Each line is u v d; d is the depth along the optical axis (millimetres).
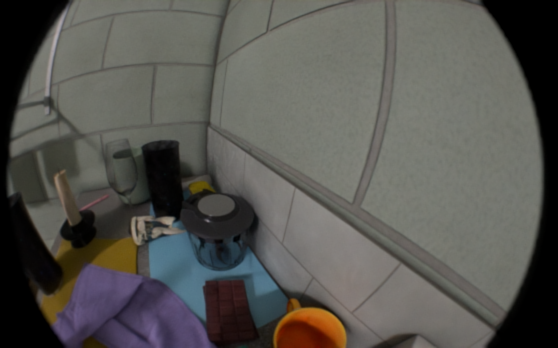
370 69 109
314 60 158
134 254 242
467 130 53
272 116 242
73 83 173
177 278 237
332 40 131
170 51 377
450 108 61
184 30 362
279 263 263
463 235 58
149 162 289
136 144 446
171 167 326
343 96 140
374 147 126
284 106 215
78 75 177
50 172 186
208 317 176
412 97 86
